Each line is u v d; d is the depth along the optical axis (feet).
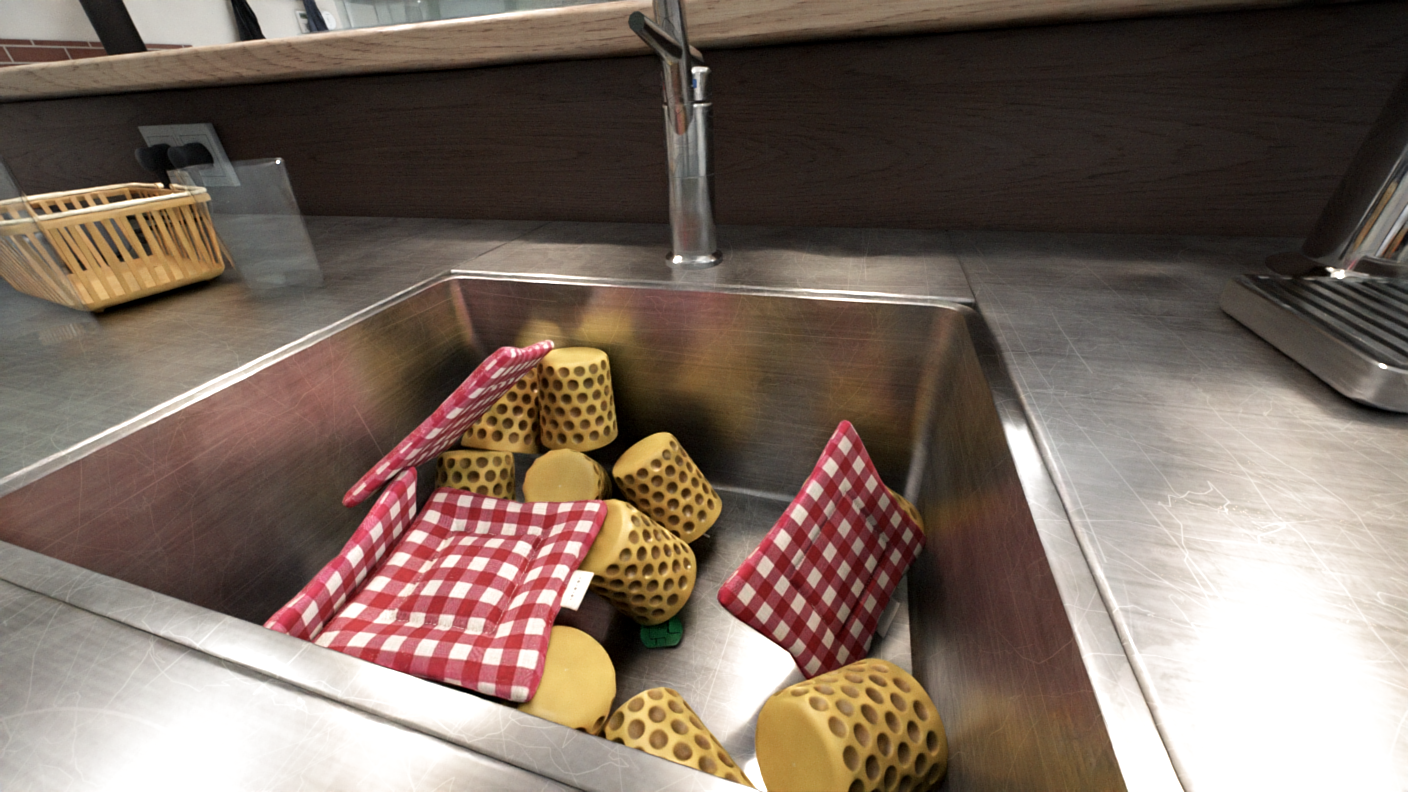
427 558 1.066
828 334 1.328
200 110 2.411
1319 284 1.009
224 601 1.086
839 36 1.421
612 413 1.531
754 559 0.970
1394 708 0.430
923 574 1.253
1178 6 1.196
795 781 0.811
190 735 0.461
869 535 1.139
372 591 0.971
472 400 1.100
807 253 1.592
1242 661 0.469
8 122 2.838
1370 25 1.248
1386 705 0.433
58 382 1.085
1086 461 0.711
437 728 0.458
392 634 0.894
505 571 1.014
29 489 0.802
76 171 2.879
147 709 0.483
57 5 7.878
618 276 1.494
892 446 1.442
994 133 1.572
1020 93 1.506
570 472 1.366
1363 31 1.256
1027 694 0.594
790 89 1.671
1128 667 0.473
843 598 1.087
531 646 0.864
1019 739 0.602
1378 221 1.077
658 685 1.157
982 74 1.509
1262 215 1.487
